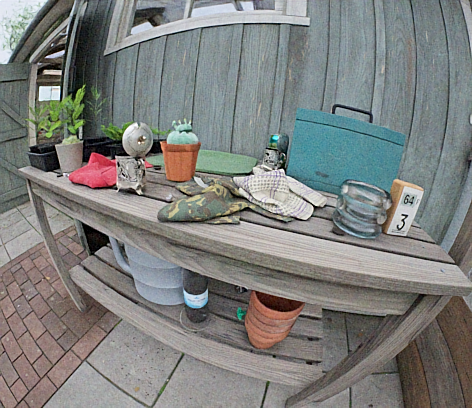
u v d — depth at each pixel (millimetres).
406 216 235
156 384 522
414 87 466
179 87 775
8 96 962
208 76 721
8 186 1331
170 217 224
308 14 493
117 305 611
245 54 642
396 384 451
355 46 494
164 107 834
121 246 908
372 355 231
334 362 659
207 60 692
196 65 708
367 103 573
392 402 370
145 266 588
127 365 564
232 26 599
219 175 479
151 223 232
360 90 563
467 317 283
